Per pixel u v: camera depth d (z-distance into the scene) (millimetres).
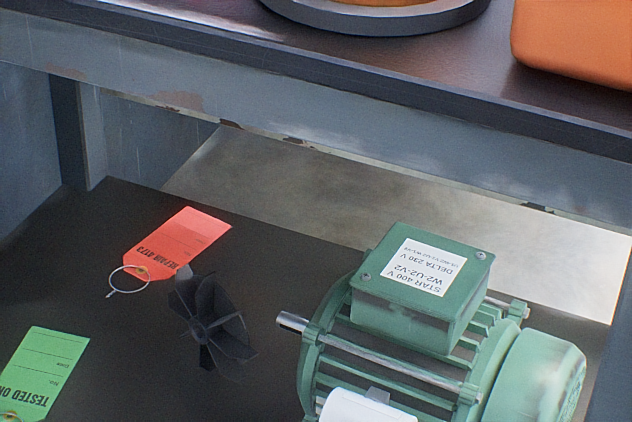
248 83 534
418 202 1580
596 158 477
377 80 472
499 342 807
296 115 533
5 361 955
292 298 1040
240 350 900
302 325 900
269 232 1121
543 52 459
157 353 973
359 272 798
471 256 818
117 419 907
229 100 545
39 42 577
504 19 514
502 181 505
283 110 535
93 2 515
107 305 1022
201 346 931
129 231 1114
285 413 921
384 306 789
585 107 451
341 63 475
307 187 1600
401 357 811
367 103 512
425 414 802
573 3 441
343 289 849
